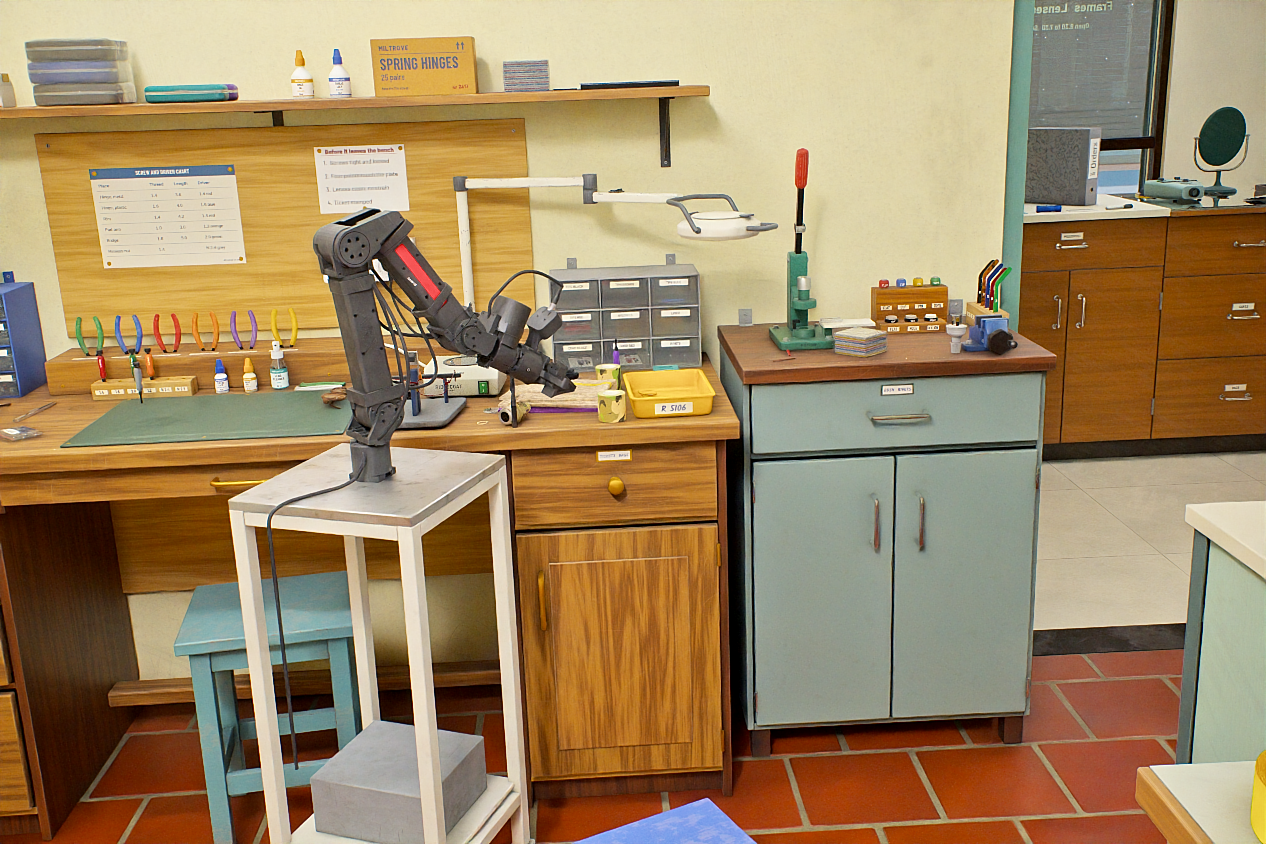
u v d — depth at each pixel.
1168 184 4.508
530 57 2.673
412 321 2.795
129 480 2.291
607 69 2.687
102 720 2.764
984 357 2.438
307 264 2.751
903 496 2.515
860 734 2.765
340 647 2.359
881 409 2.465
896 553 2.547
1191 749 1.563
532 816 2.507
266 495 1.916
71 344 2.786
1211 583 1.462
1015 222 2.858
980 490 2.520
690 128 2.728
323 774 2.075
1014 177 2.831
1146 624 3.251
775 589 2.555
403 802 2.012
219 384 2.624
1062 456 4.592
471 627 3.010
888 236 2.811
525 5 2.645
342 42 2.647
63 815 2.551
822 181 2.772
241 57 2.645
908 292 2.752
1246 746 1.404
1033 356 2.434
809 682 2.613
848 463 2.491
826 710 2.632
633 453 2.325
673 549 2.379
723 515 2.387
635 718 2.465
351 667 2.591
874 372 2.426
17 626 2.384
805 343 2.555
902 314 2.764
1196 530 1.483
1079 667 3.035
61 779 2.548
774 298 2.836
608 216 2.769
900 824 2.439
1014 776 2.586
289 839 2.067
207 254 2.734
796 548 2.533
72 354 2.715
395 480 1.965
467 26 2.651
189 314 2.767
